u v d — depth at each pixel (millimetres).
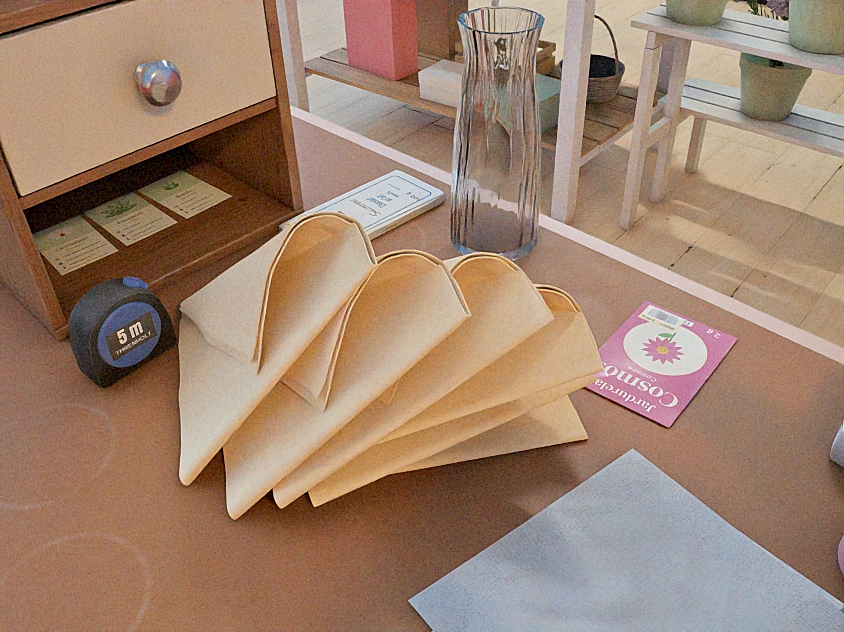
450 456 520
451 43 2920
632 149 2230
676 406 554
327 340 468
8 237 591
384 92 2718
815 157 2716
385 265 484
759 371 581
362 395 457
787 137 2171
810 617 423
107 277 685
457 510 493
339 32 3877
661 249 2299
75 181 590
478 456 522
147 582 459
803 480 500
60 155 567
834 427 535
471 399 485
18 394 589
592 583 446
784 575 444
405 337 455
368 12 2710
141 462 532
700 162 2708
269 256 487
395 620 435
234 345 515
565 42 2084
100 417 567
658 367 585
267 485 479
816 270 2194
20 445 548
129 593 453
